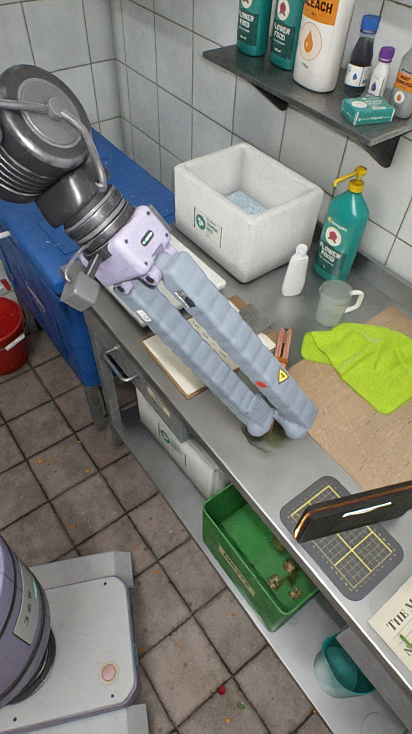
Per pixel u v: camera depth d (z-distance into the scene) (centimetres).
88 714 114.5
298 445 88.9
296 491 83.0
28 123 36.3
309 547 76.6
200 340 56.9
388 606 71.5
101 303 111.0
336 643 126.4
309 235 120.7
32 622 86.1
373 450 88.6
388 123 83.7
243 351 50.2
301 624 132.7
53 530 162.6
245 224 104.7
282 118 119.8
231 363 100.3
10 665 81.2
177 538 162.5
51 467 177.5
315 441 89.5
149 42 150.3
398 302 114.2
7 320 207.8
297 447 88.6
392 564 75.4
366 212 103.8
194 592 151.8
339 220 106.1
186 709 132.5
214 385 59.1
